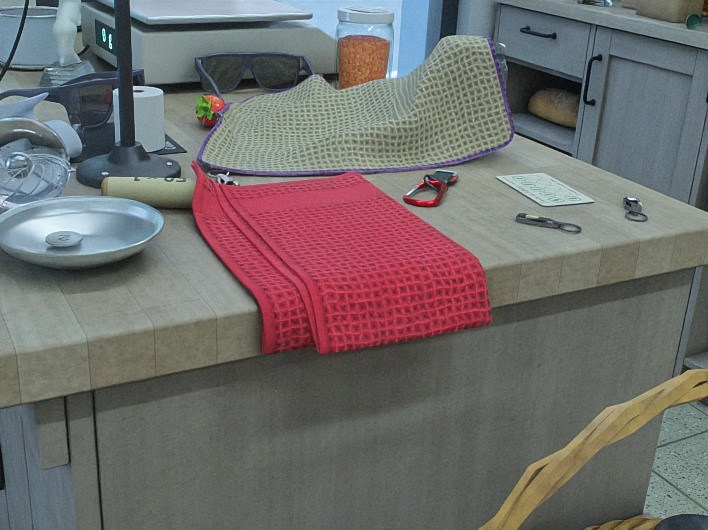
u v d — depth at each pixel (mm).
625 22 2303
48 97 959
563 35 2531
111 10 1296
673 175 2266
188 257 684
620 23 2318
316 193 803
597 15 2385
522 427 809
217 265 672
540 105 2829
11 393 550
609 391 849
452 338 728
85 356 565
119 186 761
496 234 761
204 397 636
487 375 763
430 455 766
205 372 629
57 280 635
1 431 1064
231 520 689
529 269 720
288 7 1261
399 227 736
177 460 645
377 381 707
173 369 598
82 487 618
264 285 628
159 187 765
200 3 1254
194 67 1181
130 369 583
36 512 844
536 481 448
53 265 626
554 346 790
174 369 599
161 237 718
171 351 593
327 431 702
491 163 955
